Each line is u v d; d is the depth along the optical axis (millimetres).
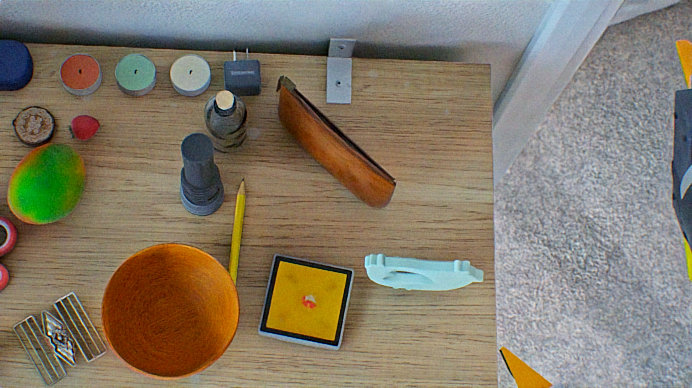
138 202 1144
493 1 1121
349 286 1123
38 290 1112
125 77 1167
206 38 1212
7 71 1145
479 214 1166
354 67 1201
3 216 1130
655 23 2133
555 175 2036
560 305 1970
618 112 2078
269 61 1196
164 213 1143
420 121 1189
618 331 1965
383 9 1141
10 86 1154
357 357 1116
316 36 1203
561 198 2024
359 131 1182
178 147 1163
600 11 1104
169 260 1099
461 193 1171
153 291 1108
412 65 1206
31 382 1088
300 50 1237
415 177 1172
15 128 1145
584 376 1939
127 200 1144
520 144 1476
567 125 2064
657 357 1957
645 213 2028
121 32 1201
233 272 1124
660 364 1954
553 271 1986
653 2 2092
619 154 2055
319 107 1186
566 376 1936
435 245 1154
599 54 2108
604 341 1958
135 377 1096
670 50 2120
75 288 1115
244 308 1122
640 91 2093
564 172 2038
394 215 1159
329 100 1187
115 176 1150
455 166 1178
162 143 1163
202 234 1139
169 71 1185
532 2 1121
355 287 1136
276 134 1174
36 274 1116
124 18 1170
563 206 2020
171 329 1103
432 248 1152
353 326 1125
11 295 1109
